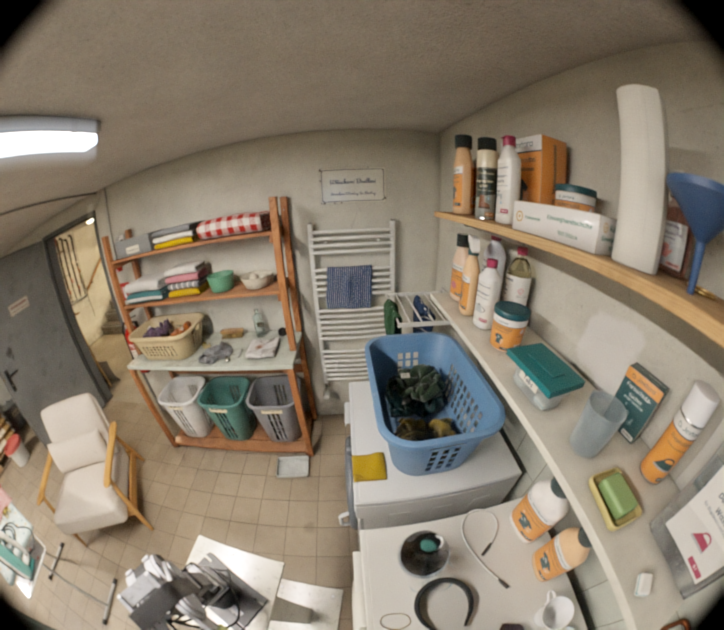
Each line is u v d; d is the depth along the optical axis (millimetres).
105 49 149
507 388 527
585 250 298
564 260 593
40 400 1151
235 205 1453
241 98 674
